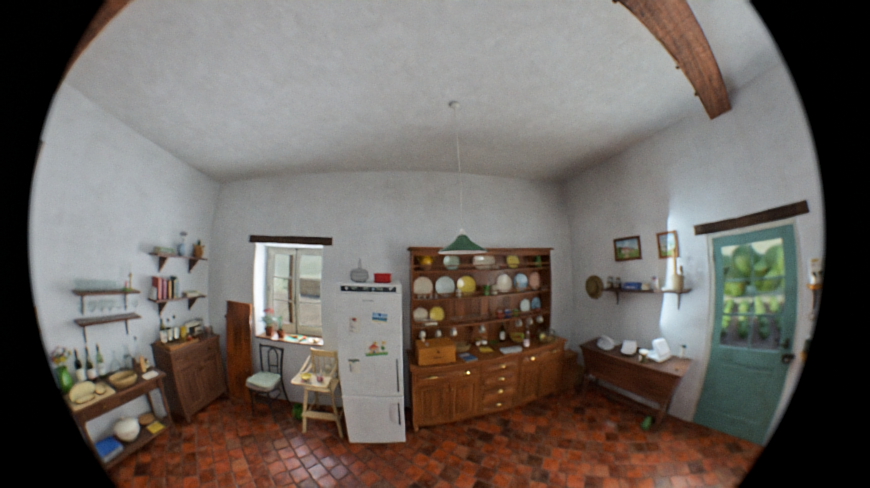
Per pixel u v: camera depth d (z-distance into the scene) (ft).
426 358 6.145
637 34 1.645
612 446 2.888
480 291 7.732
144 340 2.430
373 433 4.747
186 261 5.025
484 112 5.093
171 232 4.252
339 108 4.547
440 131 6.023
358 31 2.523
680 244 4.003
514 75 3.668
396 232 8.275
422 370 5.902
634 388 3.894
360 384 5.026
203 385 3.843
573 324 9.084
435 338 7.828
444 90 4.286
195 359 3.892
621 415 3.983
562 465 3.009
